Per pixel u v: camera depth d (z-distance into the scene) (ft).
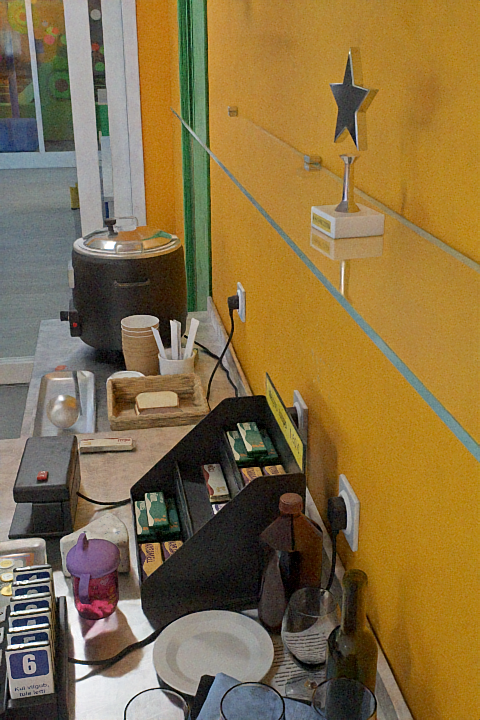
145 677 3.770
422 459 3.100
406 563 3.356
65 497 4.696
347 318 3.971
